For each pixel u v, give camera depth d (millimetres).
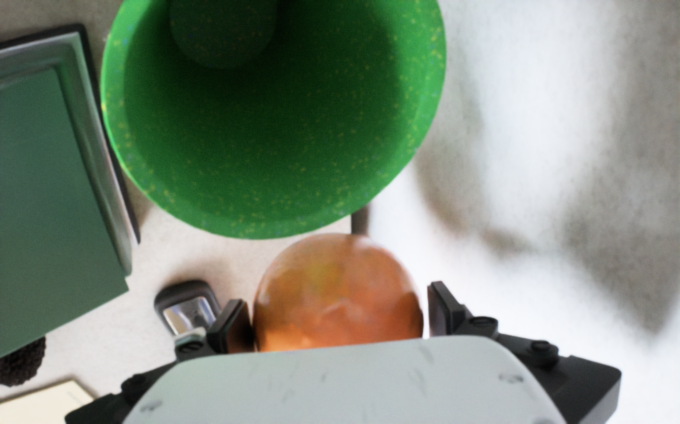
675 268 96
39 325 154
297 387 92
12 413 249
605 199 115
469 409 78
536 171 140
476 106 161
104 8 154
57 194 139
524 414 75
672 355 100
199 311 256
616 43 97
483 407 78
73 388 259
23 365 194
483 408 78
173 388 99
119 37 76
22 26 142
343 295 161
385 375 95
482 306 194
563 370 114
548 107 127
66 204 143
